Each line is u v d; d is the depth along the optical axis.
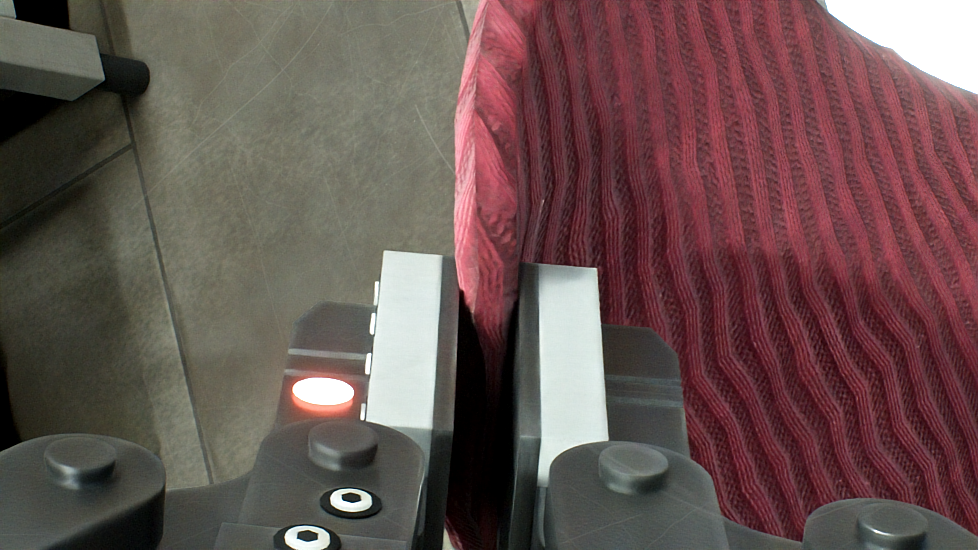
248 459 1.906
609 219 0.262
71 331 2.027
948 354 0.312
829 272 0.294
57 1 2.068
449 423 0.215
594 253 0.261
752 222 0.282
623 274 0.265
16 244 2.072
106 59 1.971
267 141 1.921
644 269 0.268
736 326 0.281
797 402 0.290
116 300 2.000
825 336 0.293
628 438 0.225
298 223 1.896
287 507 0.199
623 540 0.199
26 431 2.047
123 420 1.985
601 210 0.260
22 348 2.058
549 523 0.204
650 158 0.266
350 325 0.240
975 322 0.316
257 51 1.934
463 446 0.240
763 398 0.285
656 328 0.271
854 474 0.298
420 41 1.842
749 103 0.281
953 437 0.313
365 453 0.205
